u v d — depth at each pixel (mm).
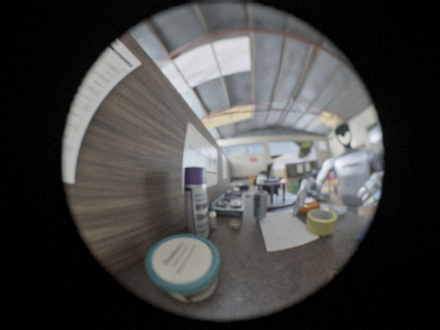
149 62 67
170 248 67
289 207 305
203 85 1668
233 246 144
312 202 221
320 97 1251
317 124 2644
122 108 63
